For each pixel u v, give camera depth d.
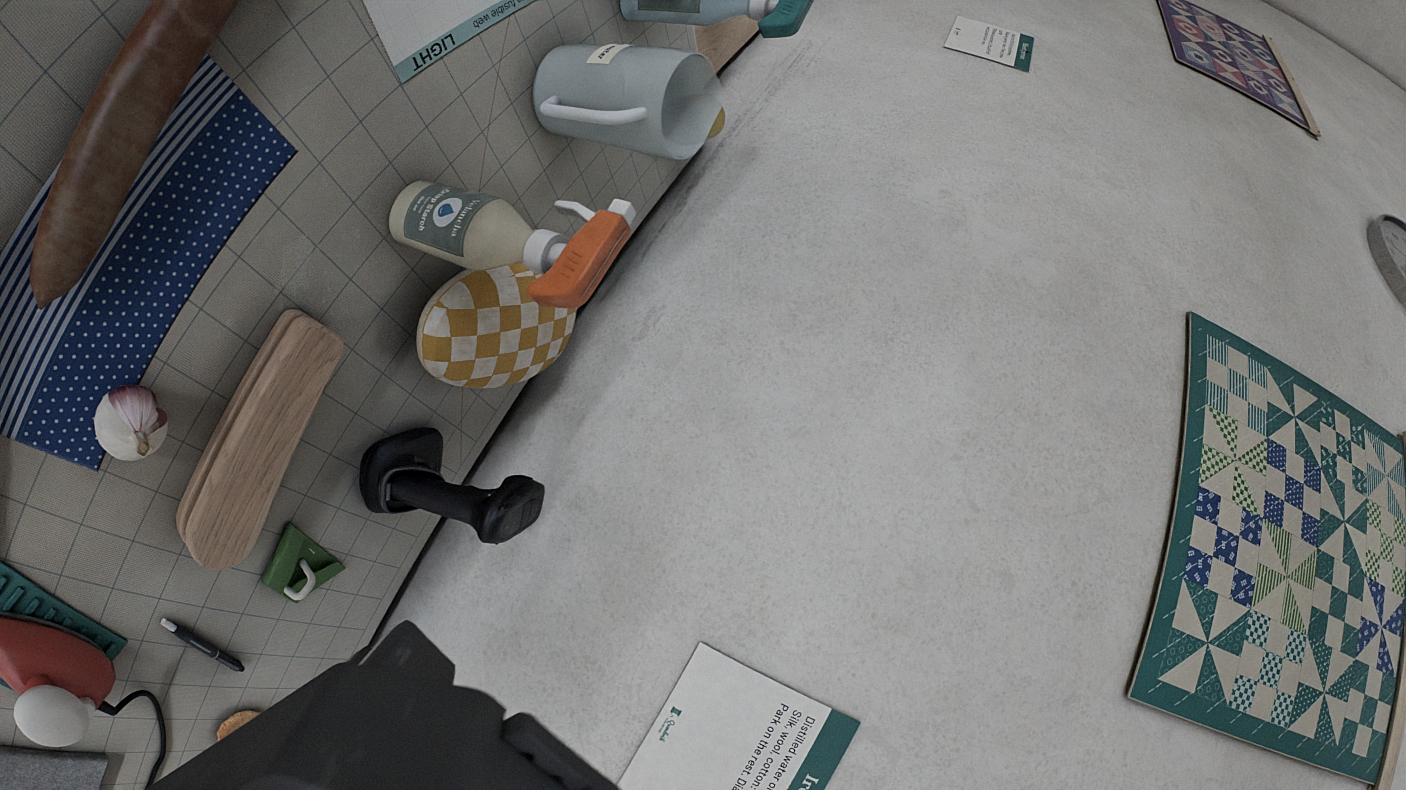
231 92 0.252
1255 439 0.531
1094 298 0.686
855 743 0.509
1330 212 0.666
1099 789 0.421
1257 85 0.850
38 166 0.152
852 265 0.774
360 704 0.052
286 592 0.438
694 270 0.815
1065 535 0.560
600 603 0.624
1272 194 0.711
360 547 0.543
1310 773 0.324
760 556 0.619
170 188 0.243
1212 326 0.615
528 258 0.379
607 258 0.375
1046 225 0.755
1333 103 0.815
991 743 0.478
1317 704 0.355
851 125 0.915
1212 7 1.073
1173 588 0.487
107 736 0.260
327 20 0.287
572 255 0.369
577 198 0.664
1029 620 0.528
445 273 0.522
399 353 0.507
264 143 0.294
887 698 0.525
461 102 0.440
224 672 0.392
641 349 0.768
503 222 0.390
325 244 0.382
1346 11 0.835
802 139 0.914
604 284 0.832
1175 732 0.422
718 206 0.867
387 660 0.102
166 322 0.275
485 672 0.604
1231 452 0.534
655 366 0.752
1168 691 0.438
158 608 0.314
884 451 0.648
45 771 0.186
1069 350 0.659
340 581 0.527
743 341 0.747
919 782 0.476
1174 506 0.531
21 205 0.150
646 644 0.595
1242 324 0.617
